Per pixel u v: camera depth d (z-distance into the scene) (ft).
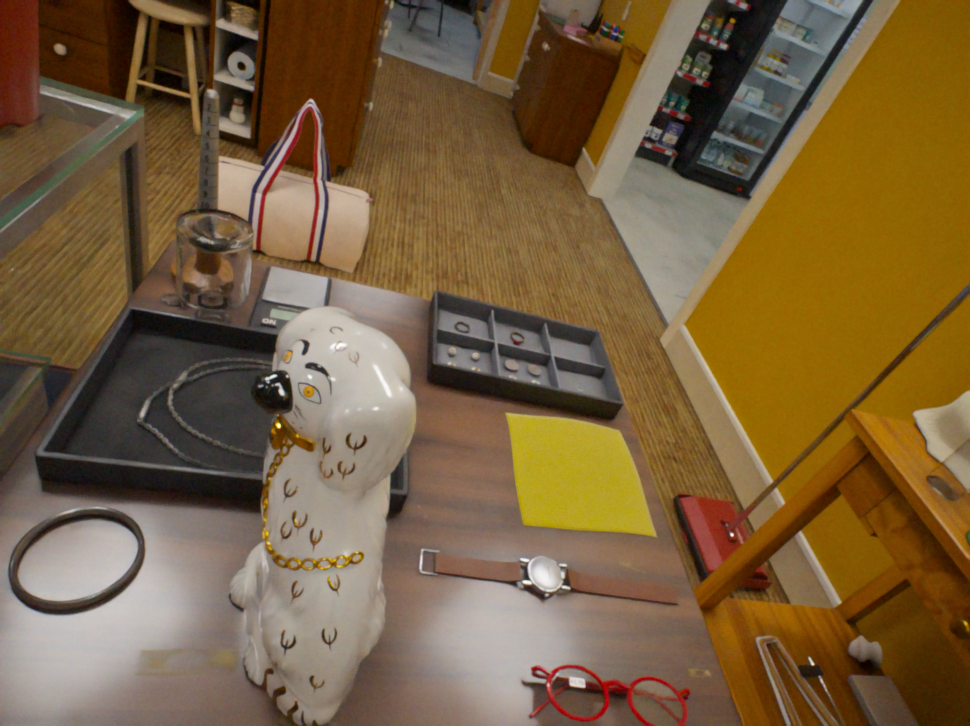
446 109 13.828
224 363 1.827
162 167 7.565
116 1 7.657
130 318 1.774
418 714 1.267
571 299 8.638
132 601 1.246
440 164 10.989
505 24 15.556
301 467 1.032
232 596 1.303
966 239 4.635
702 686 1.554
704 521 5.615
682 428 7.067
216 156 1.846
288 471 1.039
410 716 1.259
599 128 12.865
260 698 1.190
